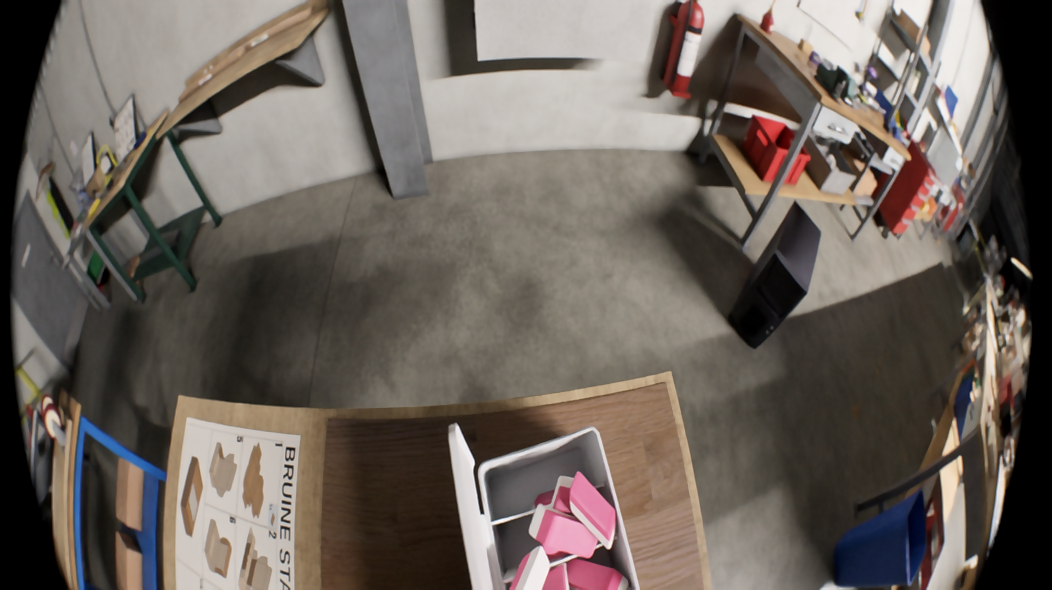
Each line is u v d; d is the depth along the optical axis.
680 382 1.213
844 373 1.166
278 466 0.279
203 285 1.415
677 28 1.266
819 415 1.079
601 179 1.779
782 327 1.323
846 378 1.150
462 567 0.252
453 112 1.635
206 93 0.821
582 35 1.156
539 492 0.285
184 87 0.965
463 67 1.459
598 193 1.722
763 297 1.106
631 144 1.903
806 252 0.999
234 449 0.277
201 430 0.278
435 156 1.820
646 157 1.903
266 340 1.265
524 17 1.087
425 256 1.506
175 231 1.346
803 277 0.935
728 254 1.543
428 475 0.293
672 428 0.314
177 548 0.185
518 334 1.320
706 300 1.402
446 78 1.487
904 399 0.997
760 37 1.095
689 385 1.205
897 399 1.013
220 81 0.847
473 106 1.627
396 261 1.492
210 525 0.221
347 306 1.369
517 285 1.432
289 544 0.239
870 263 1.581
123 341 1.127
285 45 0.860
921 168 1.069
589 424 0.320
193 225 1.413
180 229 1.408
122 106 0.681
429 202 1.679
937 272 1.635
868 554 0.511
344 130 1.571
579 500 0.206
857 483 0.862
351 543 0.252
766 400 1.149
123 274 1.068
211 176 1.460
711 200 1.744
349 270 1.466
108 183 0.648
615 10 1.076
